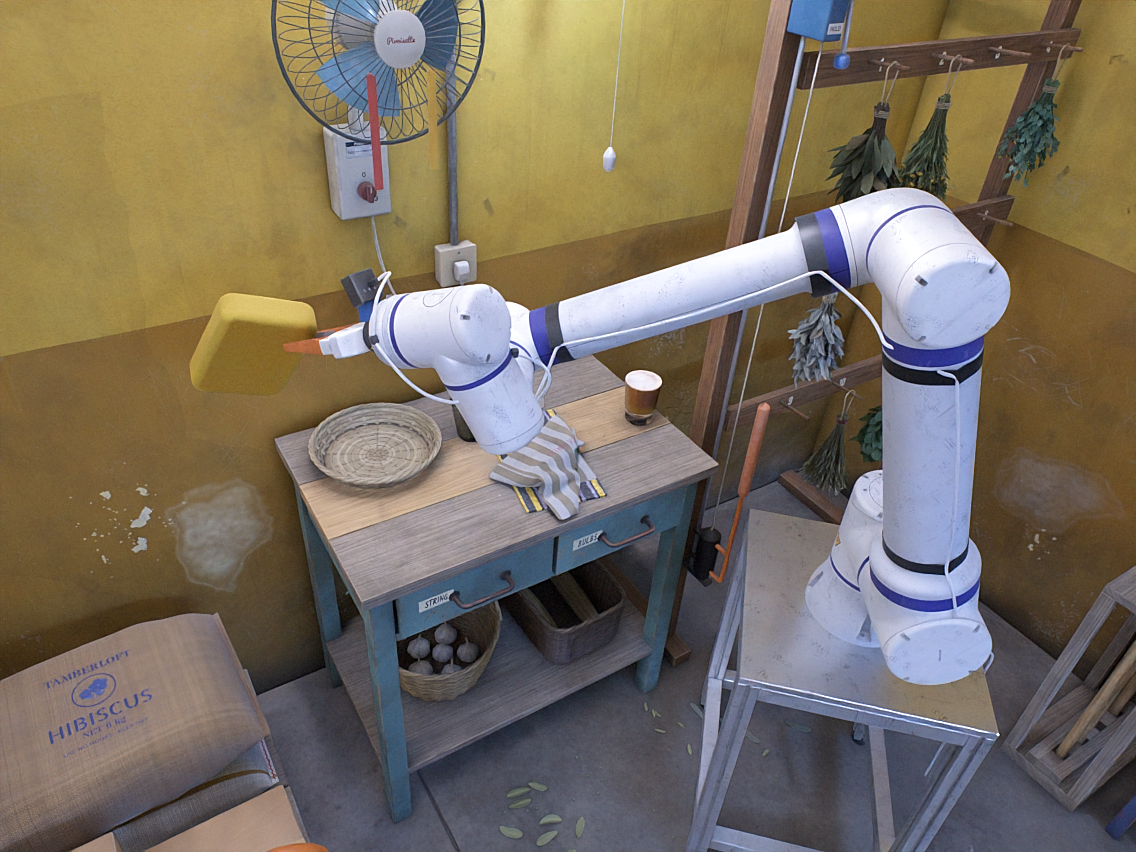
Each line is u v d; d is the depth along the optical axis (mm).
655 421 1870
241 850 1397
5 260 1312
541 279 1914
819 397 2034
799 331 1770
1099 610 1810
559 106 1696
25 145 1245
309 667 2199
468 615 2077
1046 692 1981
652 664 2152
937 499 1111
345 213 1507
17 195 1274
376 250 1649
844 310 2643
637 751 2079
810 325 1766
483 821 1911
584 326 1149
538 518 1587
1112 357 2037
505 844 1871
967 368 991
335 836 1863
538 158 1736
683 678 2267
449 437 1777
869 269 1041
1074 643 1883
